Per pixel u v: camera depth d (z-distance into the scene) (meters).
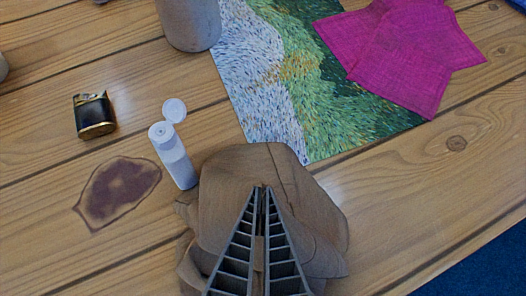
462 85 0.454
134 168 0.389
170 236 0.354
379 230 0.360
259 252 0.279
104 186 0.378
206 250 0.306
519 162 0.400
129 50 0.474
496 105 0.440
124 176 0.384
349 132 0.414
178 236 0.354
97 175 0.385
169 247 0.349
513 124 0.426
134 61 0.465
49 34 0.489
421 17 0.496
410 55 0.470
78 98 0.412
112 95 0.437
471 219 0.367
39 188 0.376
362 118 0.424
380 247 0.352
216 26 0.457
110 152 0.399
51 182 0.380
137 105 0.431
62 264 0.338
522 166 0.398
